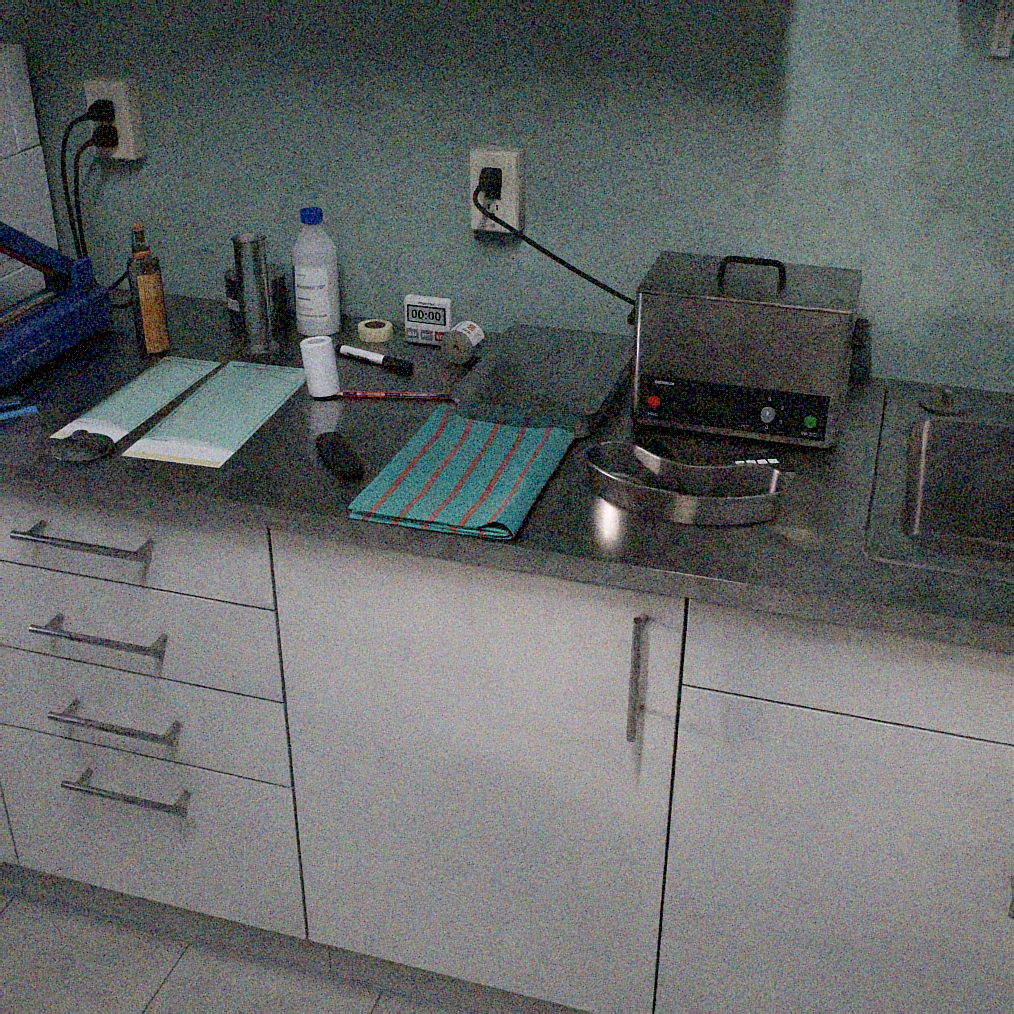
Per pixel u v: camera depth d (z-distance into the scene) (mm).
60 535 1712
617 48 1785
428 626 1594
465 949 1838
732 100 1771
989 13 1630
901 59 1684
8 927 2151
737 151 1799
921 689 1427
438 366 1913
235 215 2082
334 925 1899
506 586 1532
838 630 1424
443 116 1904
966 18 1641
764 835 1584
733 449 1673
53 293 1956
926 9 1650
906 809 1504
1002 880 1509
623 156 1851
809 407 1632
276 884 1897
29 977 2060
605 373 1785
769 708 1498
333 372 1799
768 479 1537
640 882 1680
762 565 1420
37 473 1620
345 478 1598
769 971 1682
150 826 1923
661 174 1846
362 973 2030
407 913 1840
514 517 1475
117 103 2011
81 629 1779
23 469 1624
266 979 2058
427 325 1968
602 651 1533
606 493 1543
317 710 1715
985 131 1693
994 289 1779
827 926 1619
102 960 2090
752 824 1582
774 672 1474
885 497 1554
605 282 1945
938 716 1435
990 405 1791
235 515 1555
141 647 1704
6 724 1921
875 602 1355
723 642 1476
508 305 2010
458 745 1668
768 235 1839
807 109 1747
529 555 1454
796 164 1783
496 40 1831
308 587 1624
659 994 1762
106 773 1899
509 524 1459
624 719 1568
